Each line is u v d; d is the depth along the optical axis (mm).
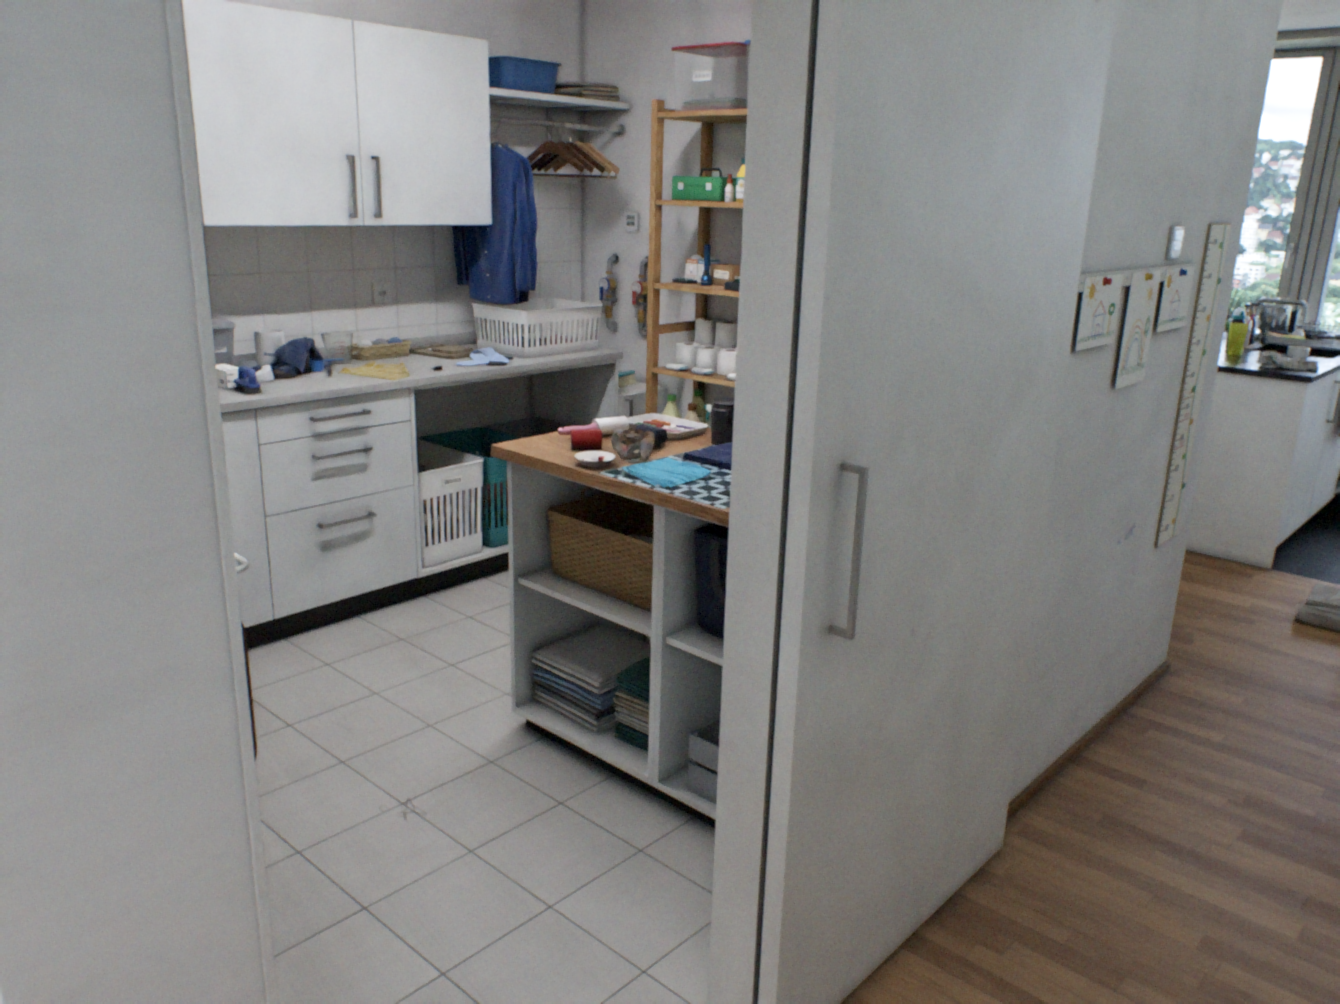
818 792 1879
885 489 1827
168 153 894
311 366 3943
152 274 905
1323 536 5297
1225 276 3262
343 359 4002
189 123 898
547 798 2840
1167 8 2460
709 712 2894
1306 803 2919
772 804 1836
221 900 1086
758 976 1978
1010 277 2015
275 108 3552
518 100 4467
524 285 4326
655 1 4563
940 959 2281
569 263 5133
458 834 2671
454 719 3244
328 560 3790
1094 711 3208
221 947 1098
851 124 1523
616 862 2578
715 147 4496
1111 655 3216
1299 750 3203
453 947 2276
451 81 4033
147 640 970
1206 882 2566
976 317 1945
